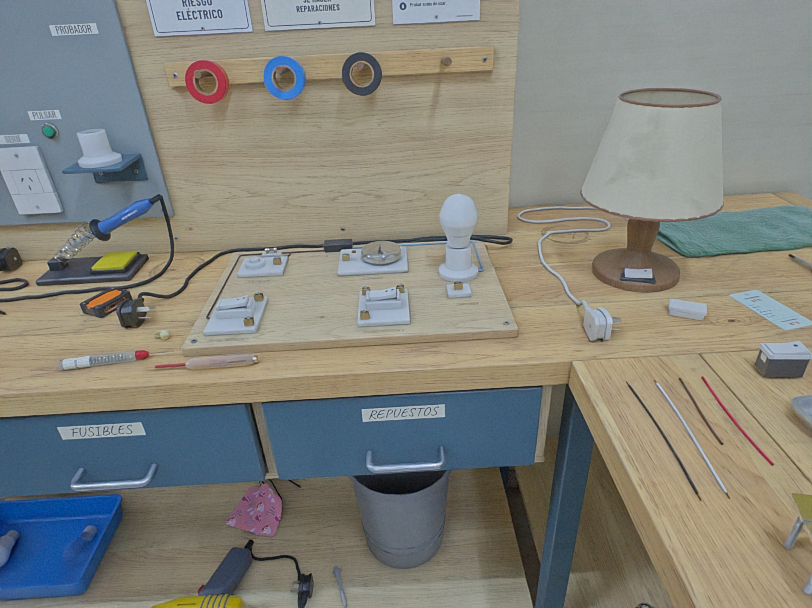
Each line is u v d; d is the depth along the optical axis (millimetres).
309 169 941
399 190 967
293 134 910
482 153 939
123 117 876
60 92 853
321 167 940
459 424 728
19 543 1240
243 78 851
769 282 821
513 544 1188
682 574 428
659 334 714
